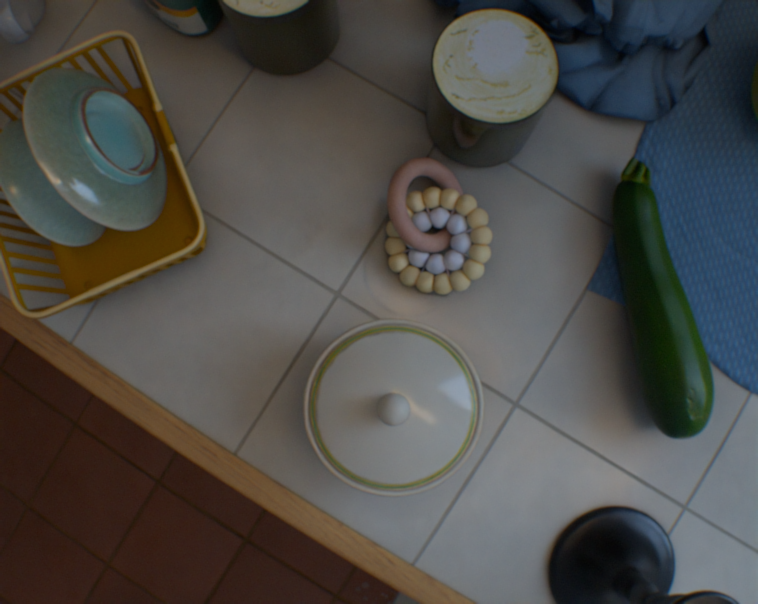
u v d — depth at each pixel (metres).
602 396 0.554
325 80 0.579
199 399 0.557
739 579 0.539
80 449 1.445
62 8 0.588
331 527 0.545
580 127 0.574
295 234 0.568
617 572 0.502
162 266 0.491
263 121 0.576
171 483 1.437
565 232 0.566
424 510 0.547
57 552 1.425
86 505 1.434
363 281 0.564
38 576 1.421
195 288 0.564
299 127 0.575
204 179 0.572
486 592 0.541
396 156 0.572
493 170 0.571
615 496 0.547
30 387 1.457
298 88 0.579
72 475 1.440
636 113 0.558
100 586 1.419
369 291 0.563
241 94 0.579
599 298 0.561
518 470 0.549
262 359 0.559
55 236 0.486
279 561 1.424
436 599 0.539
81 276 0.562
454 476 0.549
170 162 0.568
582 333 0.558
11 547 1.426
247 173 0.572
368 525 0.547
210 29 0.574
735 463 0.548
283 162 0.573
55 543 1.427
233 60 0.581
